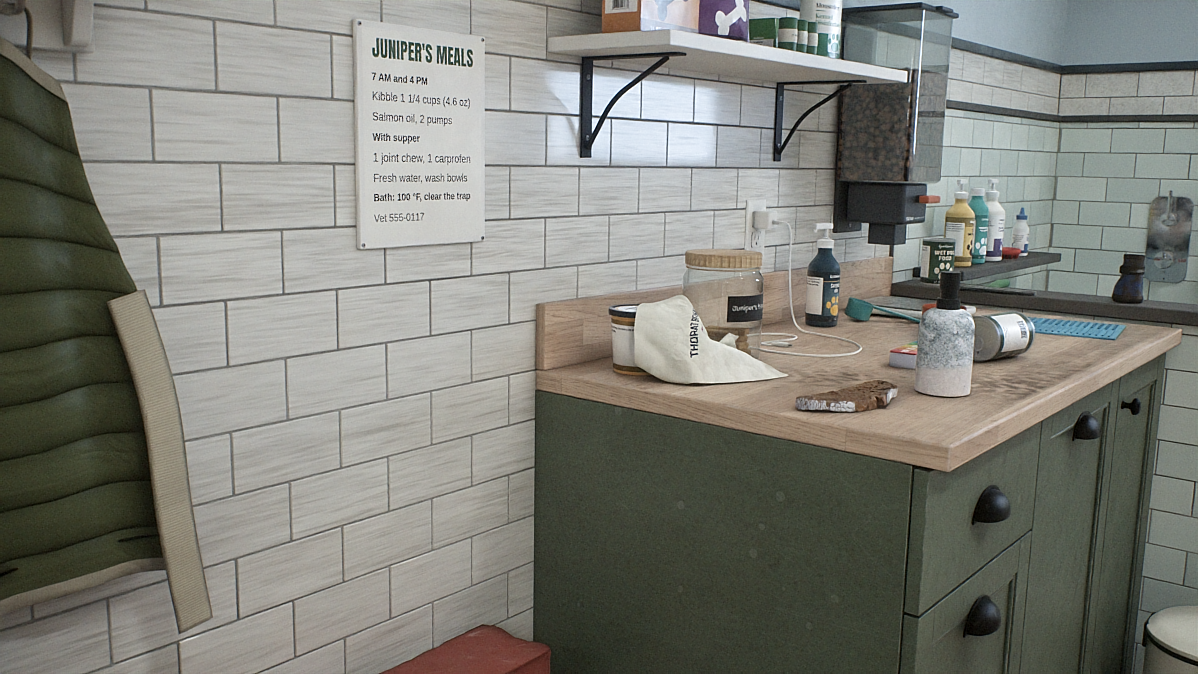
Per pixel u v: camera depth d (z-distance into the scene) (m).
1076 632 1.923
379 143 1.337
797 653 1.393
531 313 1.605
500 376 1.572
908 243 2.615
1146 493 2.207
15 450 0.992
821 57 1.748
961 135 2.793
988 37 2.889
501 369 1.570
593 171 1.677
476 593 1.586
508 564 1.633
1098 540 1.934
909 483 1.267
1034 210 3.324
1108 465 1.925
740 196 2.019
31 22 0.973
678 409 1.465
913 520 1.272
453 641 1.514
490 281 1.530
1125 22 3.271
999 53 2.947
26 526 1.012
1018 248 2.962
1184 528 2.230
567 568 1.632
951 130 2.739
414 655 1.502
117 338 1.057
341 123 1.299
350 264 1.335
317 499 1.339
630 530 1.545
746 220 2.041
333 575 1.373
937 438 1.262
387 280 1.384
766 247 2.118
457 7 1.420
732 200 1.999
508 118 1.518
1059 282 3.472
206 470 1.214
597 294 1.722
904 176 2.177
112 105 1.082
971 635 1.468
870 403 1.398
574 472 1.600
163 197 1.135
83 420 1.044
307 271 1.287
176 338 1.166
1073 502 1.799
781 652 1.408
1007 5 2.969
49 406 1.002
